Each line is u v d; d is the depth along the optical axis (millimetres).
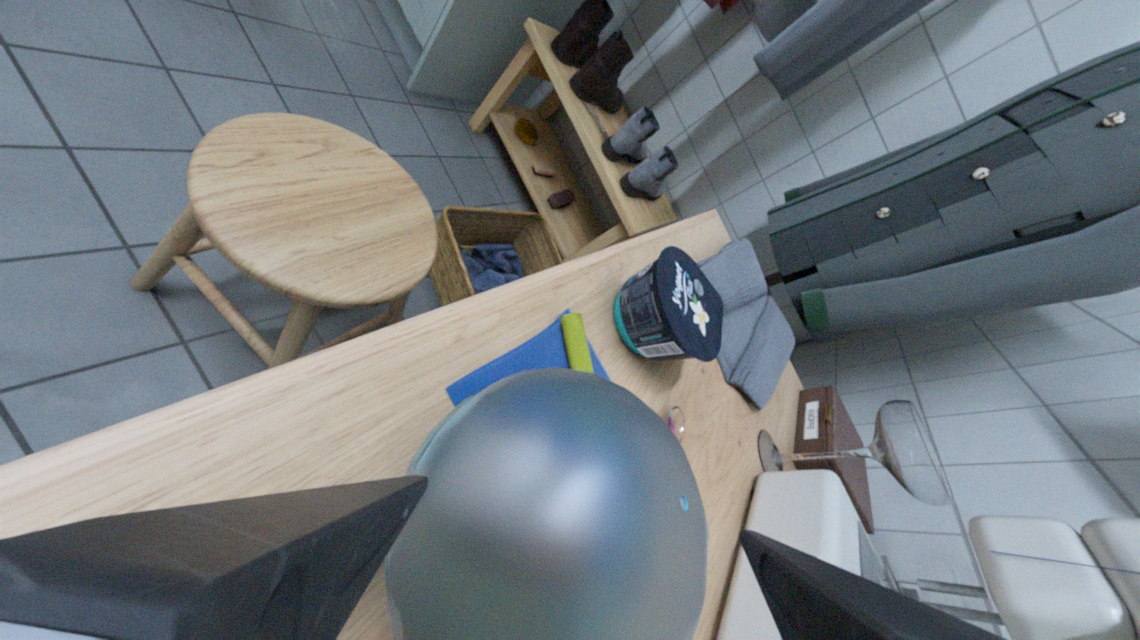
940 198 646
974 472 563
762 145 1197
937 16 906
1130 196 513
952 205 633
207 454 128
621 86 1388
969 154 639
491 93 1301
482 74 1347
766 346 521
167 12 829
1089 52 806
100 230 648
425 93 1297
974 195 616
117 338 621
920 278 621
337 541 57
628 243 395
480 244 1171
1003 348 790
